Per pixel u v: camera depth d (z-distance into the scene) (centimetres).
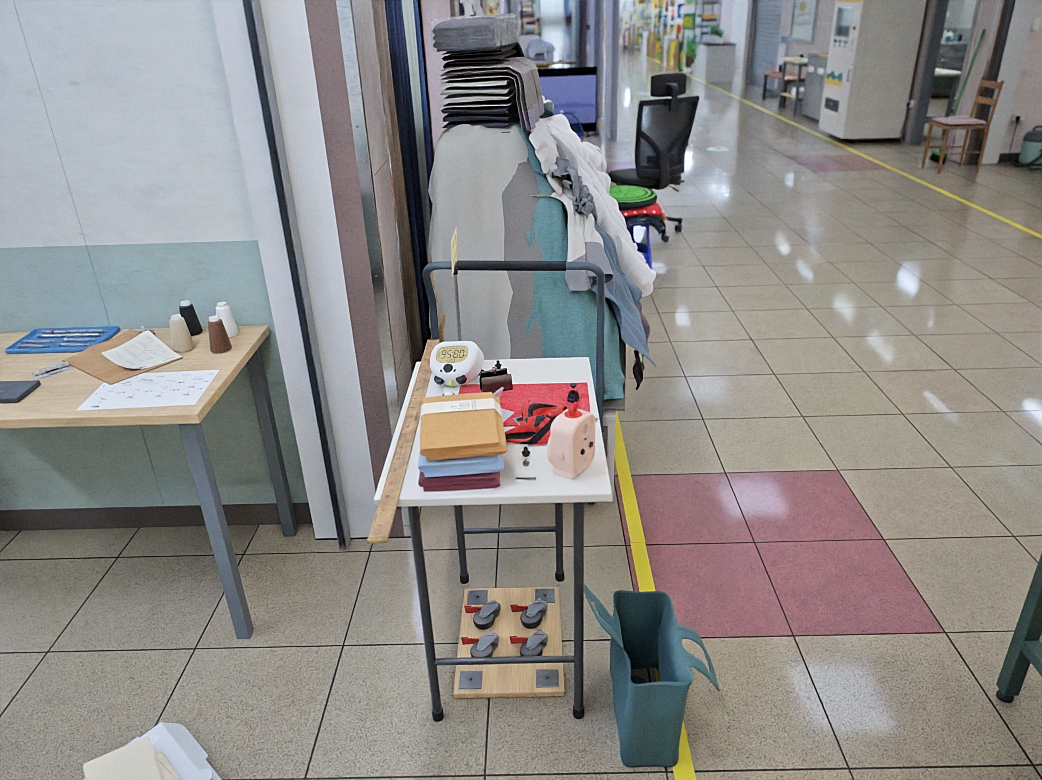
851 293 479.5
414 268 292.0
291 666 221.0
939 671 212.2
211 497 207.6
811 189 736.0
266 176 215.6
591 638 227.1
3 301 243.3
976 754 188.9
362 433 253.6
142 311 244.8
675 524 275.0
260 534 277.3
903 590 241.2
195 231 232.9
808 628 228.0
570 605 239.8
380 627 233.8
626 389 371.2
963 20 1307.1
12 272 238.9
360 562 261.5
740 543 264.3
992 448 313.7
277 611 241.4
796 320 442.7
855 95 920.8
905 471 300.7
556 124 328.5
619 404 267.6
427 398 177.7
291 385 245.6
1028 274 500.8
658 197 726.0
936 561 252.9
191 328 237.1
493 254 255.6
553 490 162.8
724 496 289.4
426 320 321.8
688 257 556.0
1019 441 317.8
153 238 233.9
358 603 243.5
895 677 210.8
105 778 173.8
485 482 163.2
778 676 212.3
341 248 225.0
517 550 264.7
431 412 170.0
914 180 757.0
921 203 675.1
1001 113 791.8
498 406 174.4
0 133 220.0
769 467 306.2
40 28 207.6
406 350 266.6
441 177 246.6
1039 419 333.4
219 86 214.2
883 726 196.9
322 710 206.8
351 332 237.2
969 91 801.4
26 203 229.2
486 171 246.9
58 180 226.1
